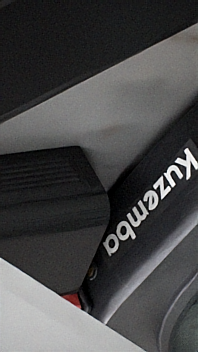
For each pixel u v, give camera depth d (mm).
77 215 344
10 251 339
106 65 288
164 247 365
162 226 364
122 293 377
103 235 385
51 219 339
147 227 369
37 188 340
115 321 388
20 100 283
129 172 391
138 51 290
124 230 377
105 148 373
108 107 355
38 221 336
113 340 72
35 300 68
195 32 344
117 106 357
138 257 370
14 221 332
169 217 362
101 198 349
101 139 368
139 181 375
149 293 382
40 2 258
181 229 360
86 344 67
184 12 285
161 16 282
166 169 366
